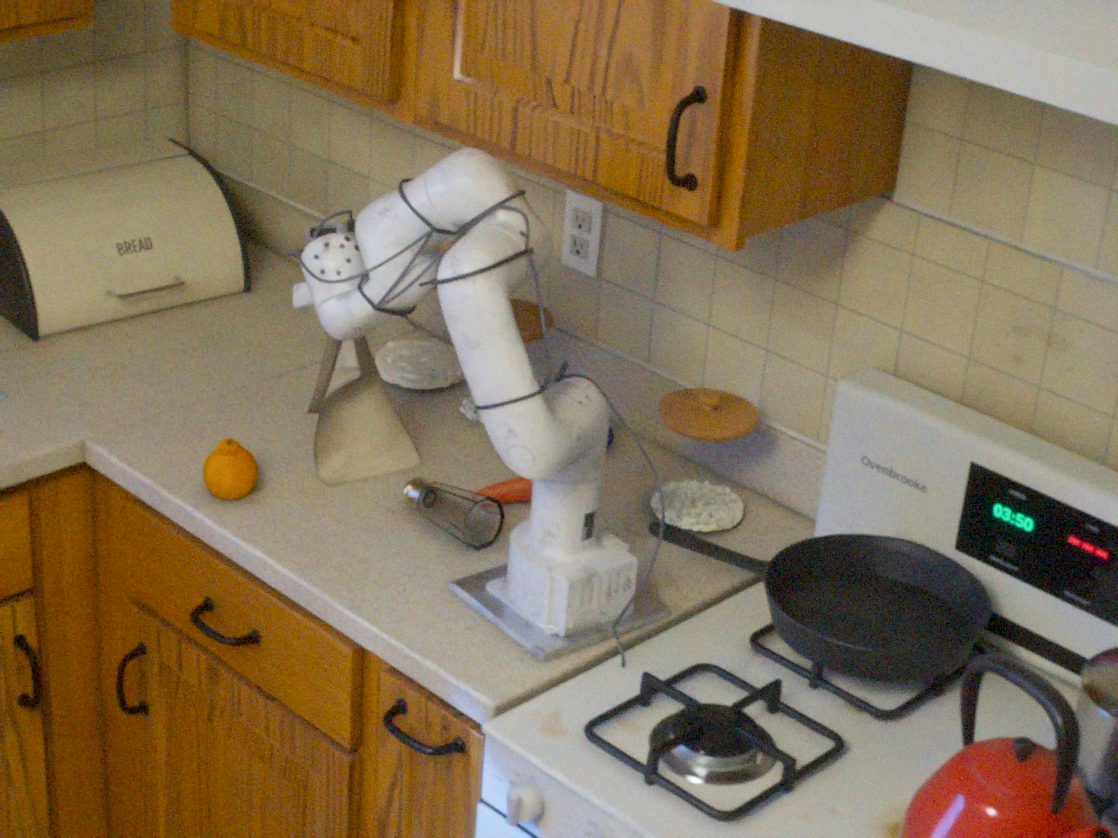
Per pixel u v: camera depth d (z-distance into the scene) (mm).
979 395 2357
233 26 2682
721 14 2068
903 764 2127
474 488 2607
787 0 1835
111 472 2625
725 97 2107
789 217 2226
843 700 2231
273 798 2589
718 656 2297
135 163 3121
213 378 2852
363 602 2334
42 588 2746
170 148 3187
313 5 2553
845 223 2430
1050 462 2238
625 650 2310
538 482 2267
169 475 2581
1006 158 2238
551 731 2140
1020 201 2241
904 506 2386
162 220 3046
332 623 2344
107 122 3260
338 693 2404
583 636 2280
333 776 2465
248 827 2658
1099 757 2009
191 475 2585
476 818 2270
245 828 2665
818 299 2495
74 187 3019
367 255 2242
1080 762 2040
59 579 2761
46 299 2919
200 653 2620
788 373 2565
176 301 3062
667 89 2160
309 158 3164
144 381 2827
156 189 3072
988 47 1694
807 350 2531
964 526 2327
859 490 2430
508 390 2113
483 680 2204
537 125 2312
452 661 2234
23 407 2727
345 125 3076
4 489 2636
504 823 2166
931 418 2326
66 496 2716
